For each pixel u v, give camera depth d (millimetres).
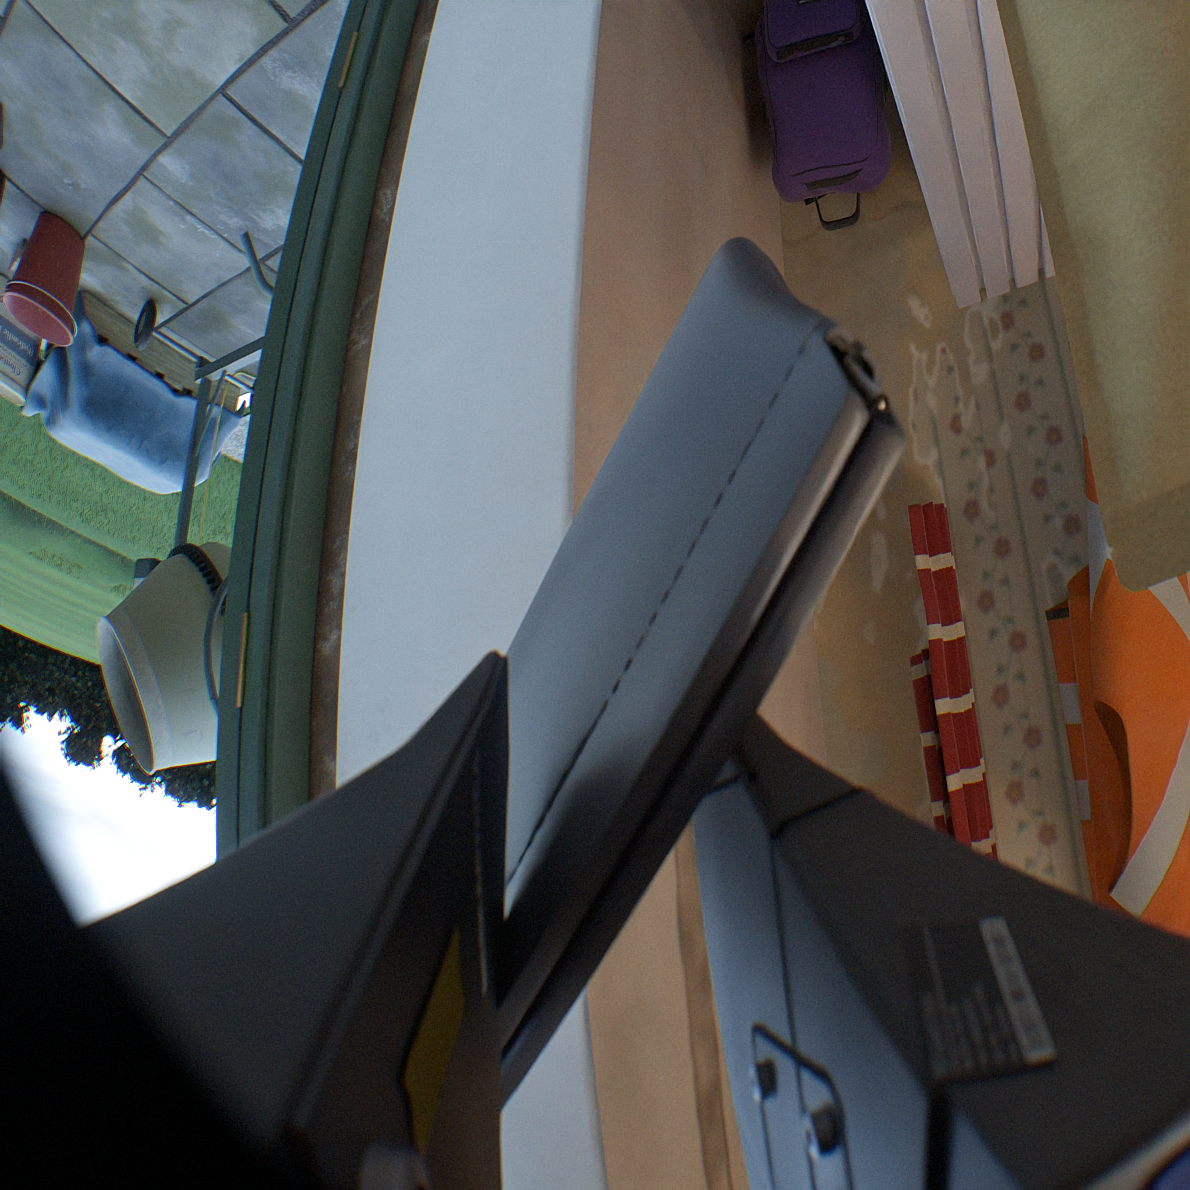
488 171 897
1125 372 267
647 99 1037
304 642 667
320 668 667
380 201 969
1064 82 325
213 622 1282
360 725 620
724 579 62
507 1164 381
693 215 1111
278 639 635
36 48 1086
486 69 994
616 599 81
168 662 1269
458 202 896
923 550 1060
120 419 1905
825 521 61
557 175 845
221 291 1950
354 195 936
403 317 847
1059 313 1276
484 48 1019
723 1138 515
